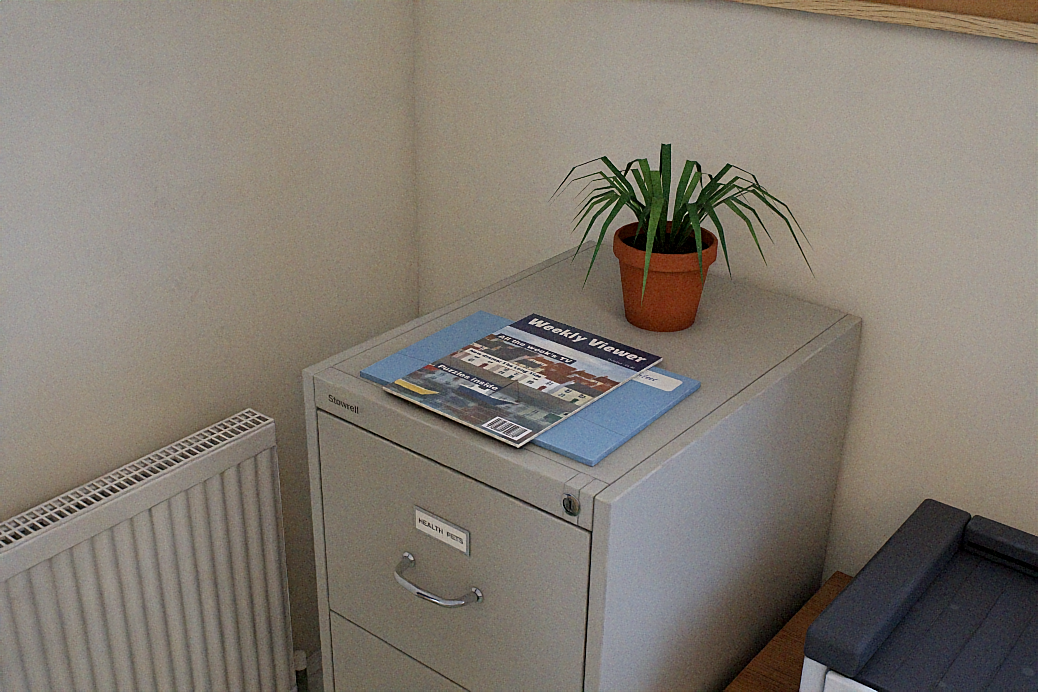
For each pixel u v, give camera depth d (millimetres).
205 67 1730
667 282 1555
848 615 1372
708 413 1397
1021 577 1509
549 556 1304
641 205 1501
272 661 2079
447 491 1378
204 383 1900
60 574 1670
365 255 2111
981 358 1589
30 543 1610
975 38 1459
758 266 1763
